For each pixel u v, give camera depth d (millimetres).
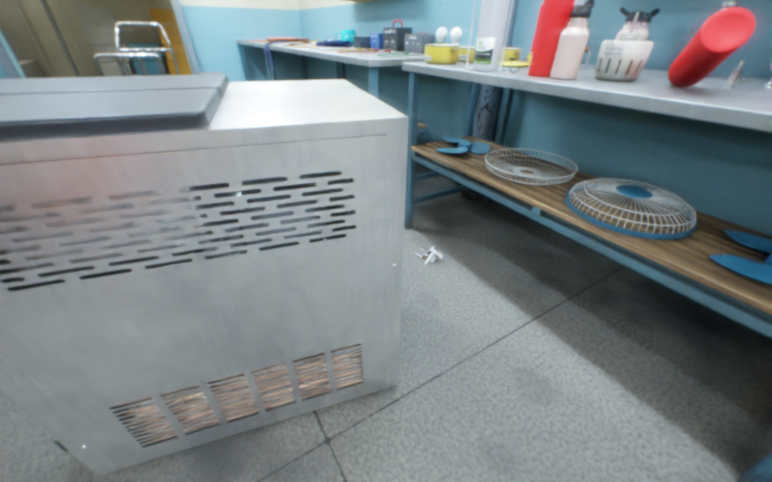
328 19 3306
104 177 457
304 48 2272
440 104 2283
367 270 701
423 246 1658
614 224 935
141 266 540
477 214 1955
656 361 1092
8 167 417
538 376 1039
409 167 1598
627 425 912
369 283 723
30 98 532
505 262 1551
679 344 1153
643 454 850
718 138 1147
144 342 618
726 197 1173
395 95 2705
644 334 1190
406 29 2052
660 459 840
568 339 1166
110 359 614
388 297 765
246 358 723
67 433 673
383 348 860
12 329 526
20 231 477
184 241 541
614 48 864
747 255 805
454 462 829
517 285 1411
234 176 512
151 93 585
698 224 933
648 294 1373
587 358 1099
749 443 876
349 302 734
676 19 1150
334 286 695
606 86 826
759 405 966
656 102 696
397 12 2388
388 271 722
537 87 909
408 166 1603
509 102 1743
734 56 1060
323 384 861
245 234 568
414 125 1494
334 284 692
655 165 1325
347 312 748
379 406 950
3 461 819
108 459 751
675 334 1191
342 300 723
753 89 812
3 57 2830
